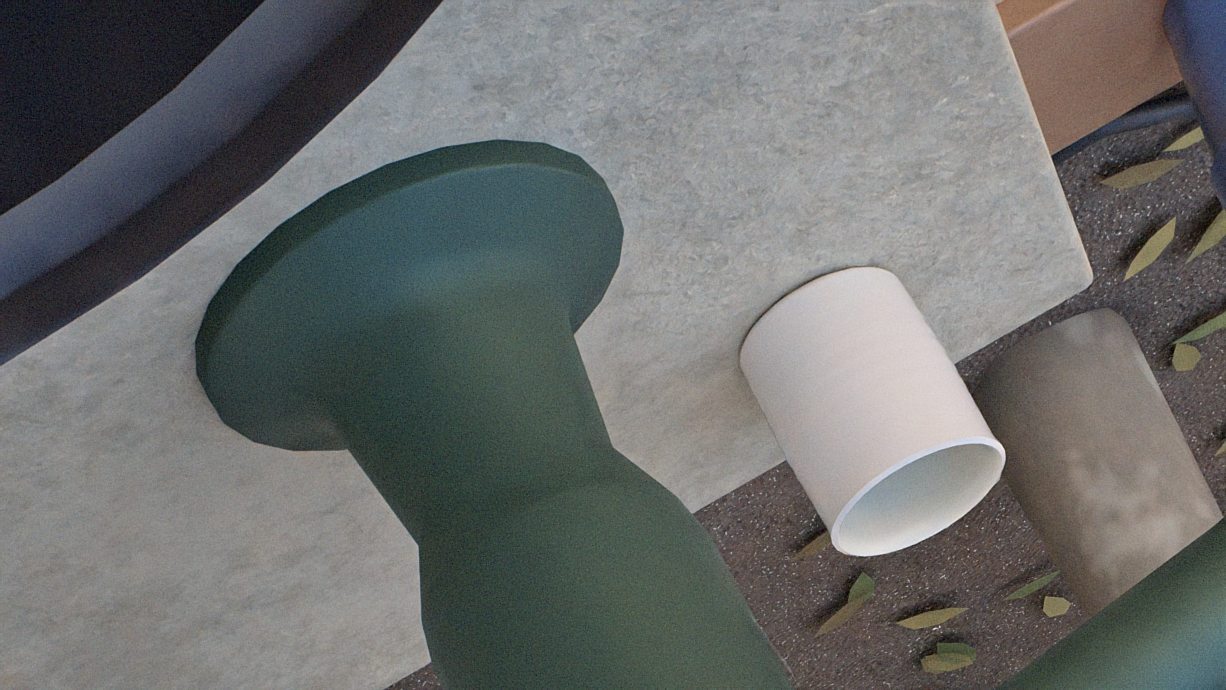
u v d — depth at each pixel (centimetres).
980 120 146.8
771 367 151.0
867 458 148.0
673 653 125.1
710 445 159.7
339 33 50.5
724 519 234.2
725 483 163.6
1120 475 228.9
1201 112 189.1
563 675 125.0
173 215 51.5
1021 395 231.5
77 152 50.8
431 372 130.6
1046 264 160.4
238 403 134.9
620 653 124.9
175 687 155.1
